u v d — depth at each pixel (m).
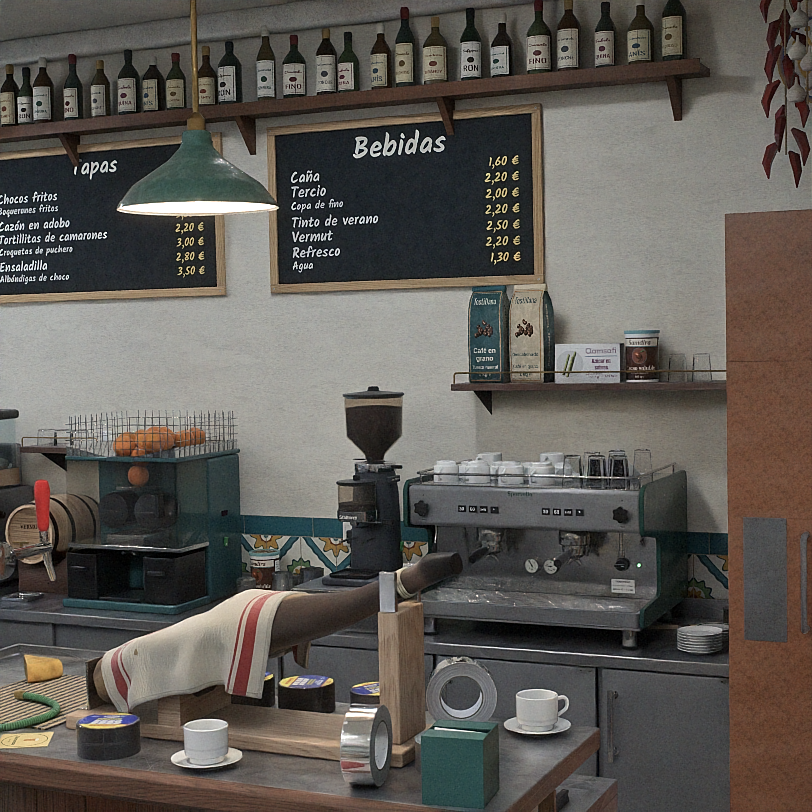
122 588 5.021
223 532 5.011
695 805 3.949
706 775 3.932
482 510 4.230
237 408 5.179
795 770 3.695
